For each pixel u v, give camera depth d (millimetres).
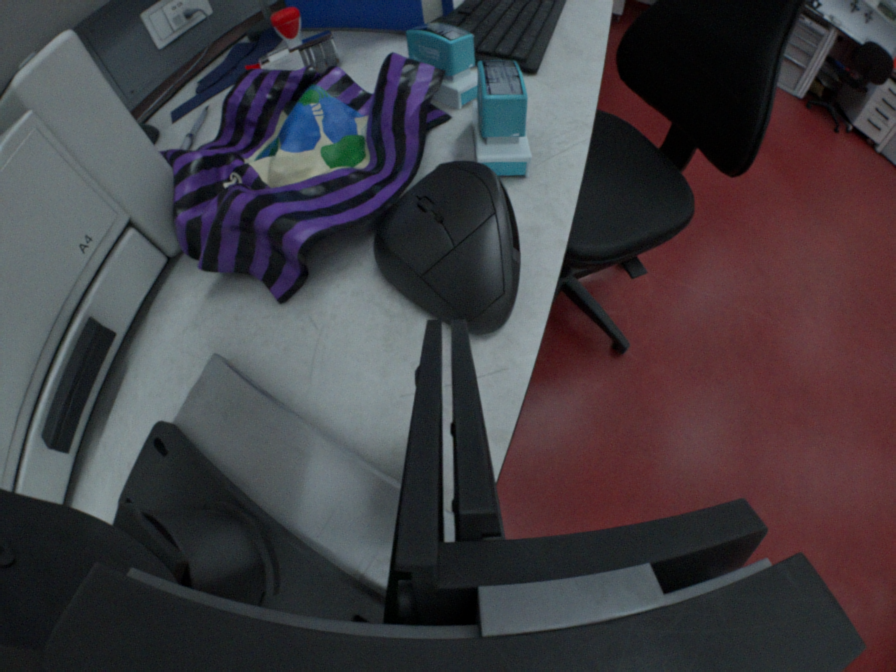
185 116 363
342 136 275
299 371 203
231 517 141
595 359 1121
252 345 212
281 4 574
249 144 298
